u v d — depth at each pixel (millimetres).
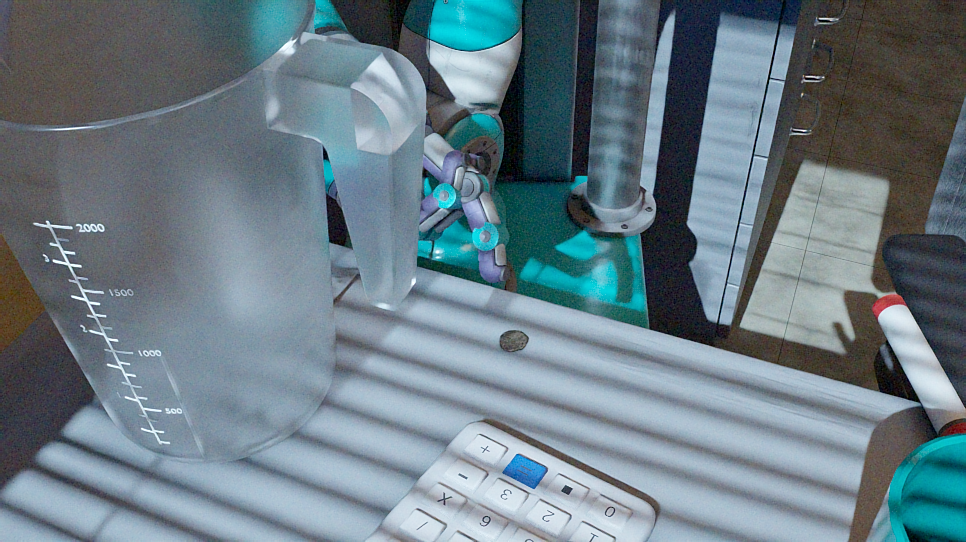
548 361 500
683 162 1220
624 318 846
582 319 522
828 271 1624
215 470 454
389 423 472
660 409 474
